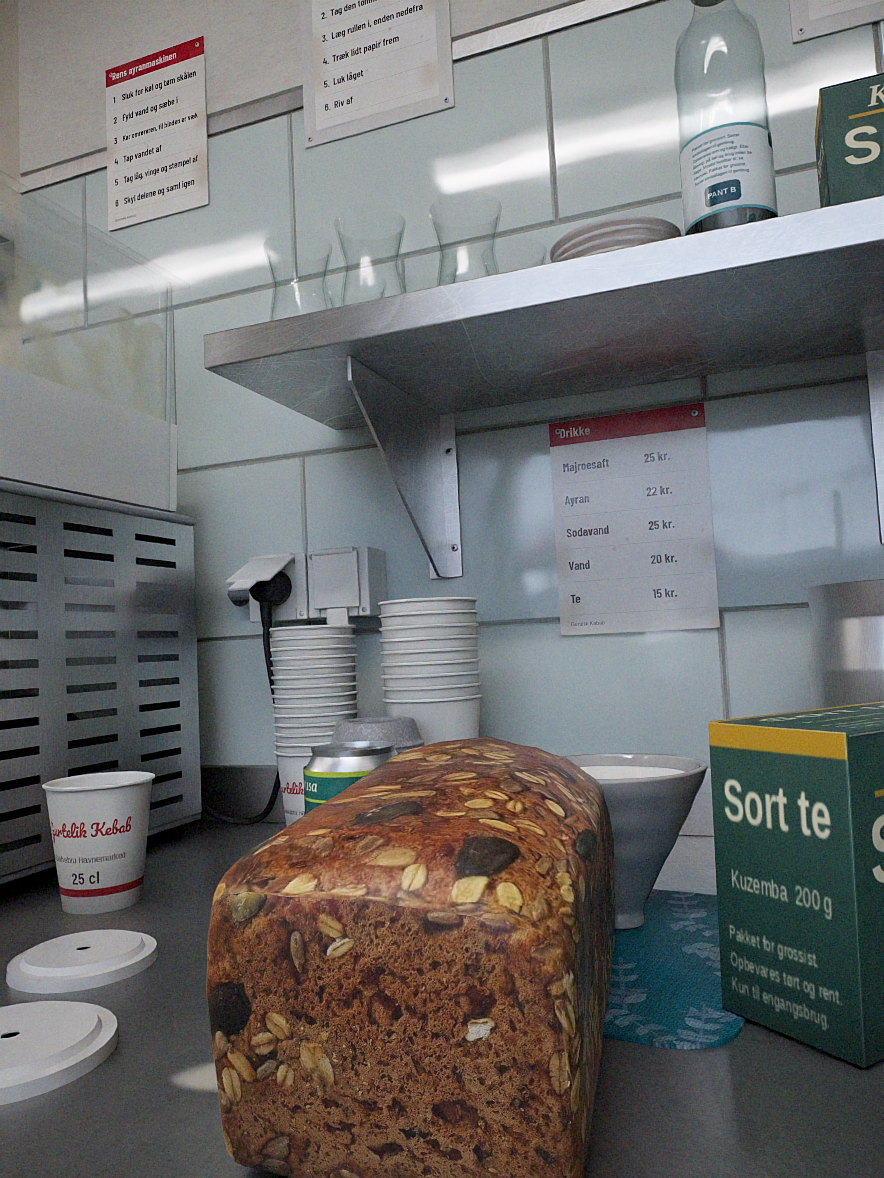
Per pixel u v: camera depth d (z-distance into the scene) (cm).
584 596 83.4
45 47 112.6
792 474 77.6
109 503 79.6
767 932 38.4
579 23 86.9
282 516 96.4
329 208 96.1
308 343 68.4
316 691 76.1
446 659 73.5
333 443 94.5
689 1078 34.8
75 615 75.2
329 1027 27.8
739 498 79.1
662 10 83.7
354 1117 27.6
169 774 91.4
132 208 105.6
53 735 71.9
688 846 73.2
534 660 85.3
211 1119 33.4
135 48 107.1
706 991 42.8
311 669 76.1
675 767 56.7
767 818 38.4
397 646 74.3
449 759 42.4
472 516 88.3
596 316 64.4
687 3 82.9
